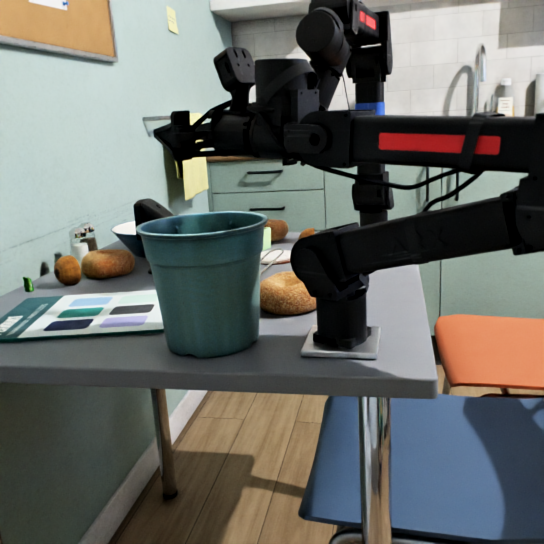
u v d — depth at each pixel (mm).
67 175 1327
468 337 1448
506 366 1282
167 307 706
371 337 718
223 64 706
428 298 2252
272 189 2268
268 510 1561
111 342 784
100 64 1481
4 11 1097
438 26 2510
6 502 1109
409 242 607
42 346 786
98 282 1096
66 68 1326
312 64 953
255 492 1640
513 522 802
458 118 553
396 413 1108
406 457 980
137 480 1647
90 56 1397
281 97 662
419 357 672
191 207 2143
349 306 681
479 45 2338
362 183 1231
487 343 1415
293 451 1828
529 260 2137
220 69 710
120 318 861
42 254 1230
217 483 1692
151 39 1798
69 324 850
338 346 695
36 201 1210
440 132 562
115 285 1067
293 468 1740
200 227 801
